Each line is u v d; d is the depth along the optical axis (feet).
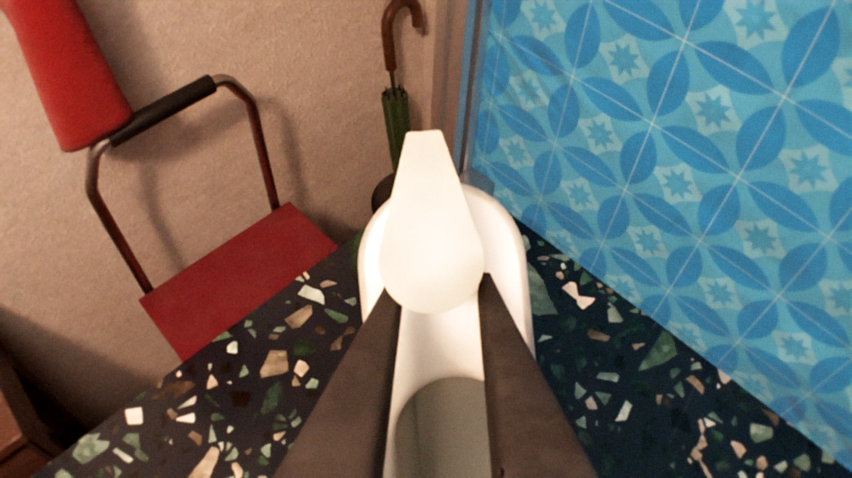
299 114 3.699
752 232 1.651
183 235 3.598
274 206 3.453
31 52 1.933
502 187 2.428
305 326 2.152
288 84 3.478
